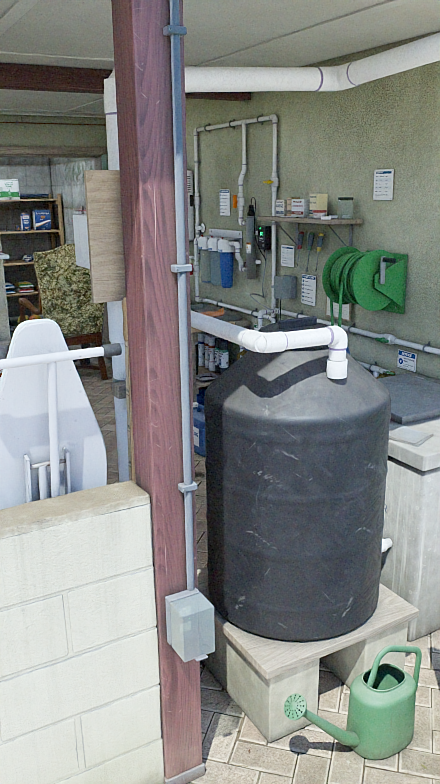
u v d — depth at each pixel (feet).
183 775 6.562
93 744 6.003
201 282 17.550
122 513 5.575
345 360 6.596
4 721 5.506
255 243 14.825
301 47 11.006
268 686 6.891
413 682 6.955
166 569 5.880
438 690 7.794
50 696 5.662
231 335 6.457
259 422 6.492
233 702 7.668
